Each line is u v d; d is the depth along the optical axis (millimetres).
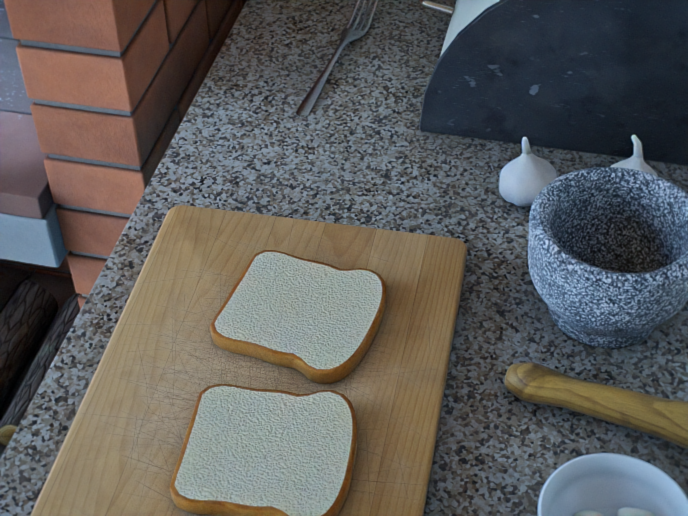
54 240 1255
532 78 1004
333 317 858
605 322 831
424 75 1136
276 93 1118
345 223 983
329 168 1036
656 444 814
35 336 1996
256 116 1092
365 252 926
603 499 773
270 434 781
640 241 904
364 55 1162
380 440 793
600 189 889
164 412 813
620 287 801
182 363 845
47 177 1235
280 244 934
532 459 806
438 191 1011
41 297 2023
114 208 1220
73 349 885
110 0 1037
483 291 924
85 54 1089
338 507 744
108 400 821
